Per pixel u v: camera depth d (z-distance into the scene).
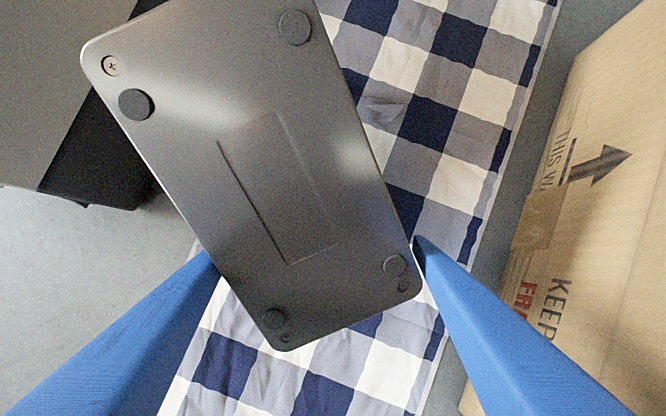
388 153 0.277
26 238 0.270
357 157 0.123
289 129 0.116
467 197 0.273
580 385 0.080
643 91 0.190
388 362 0.260
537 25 0.291
